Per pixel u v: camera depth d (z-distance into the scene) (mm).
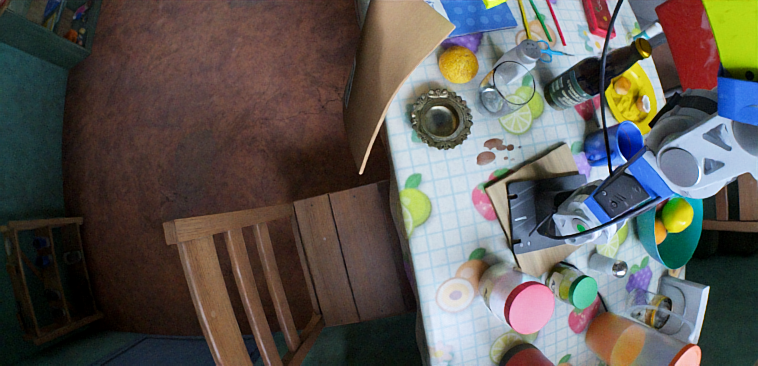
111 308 1176
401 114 460
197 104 1225
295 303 1195
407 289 757
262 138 1221
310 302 1196
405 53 219
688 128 125
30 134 927
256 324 460
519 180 448
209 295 366
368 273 758
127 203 1201
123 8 1246
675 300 396
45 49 911
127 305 1179
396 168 460
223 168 1214
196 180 1211
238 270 461
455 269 452
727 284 477
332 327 1178
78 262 1123
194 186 1210
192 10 1245
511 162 459
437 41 207
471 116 436
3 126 705
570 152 451
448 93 438
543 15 472
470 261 453
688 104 128
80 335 1031
